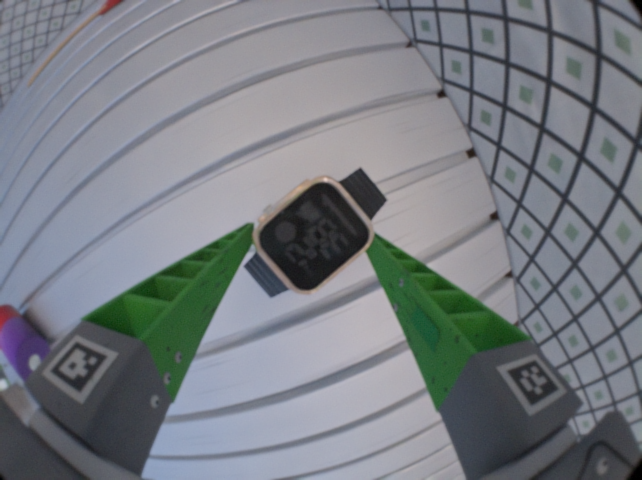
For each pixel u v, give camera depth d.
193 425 0.157
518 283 0.167
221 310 0.157
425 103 0.164
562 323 0.115
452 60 0.136
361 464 0.168
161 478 0.154
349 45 0.160
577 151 0.074
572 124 0.070
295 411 0.162
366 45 0.161
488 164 0.160
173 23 0.147
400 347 0.173
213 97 0.160
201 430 0.157
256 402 0.168
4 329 0.082
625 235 0.050
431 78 0.165
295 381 0.162
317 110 0.159
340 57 0.171
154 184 0.152
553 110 0.079
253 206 0.158
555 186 0.102
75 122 0.142
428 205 0.166
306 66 0.170
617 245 0.058
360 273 0.163
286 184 0.159
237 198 0.157
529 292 0.154
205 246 0.083
